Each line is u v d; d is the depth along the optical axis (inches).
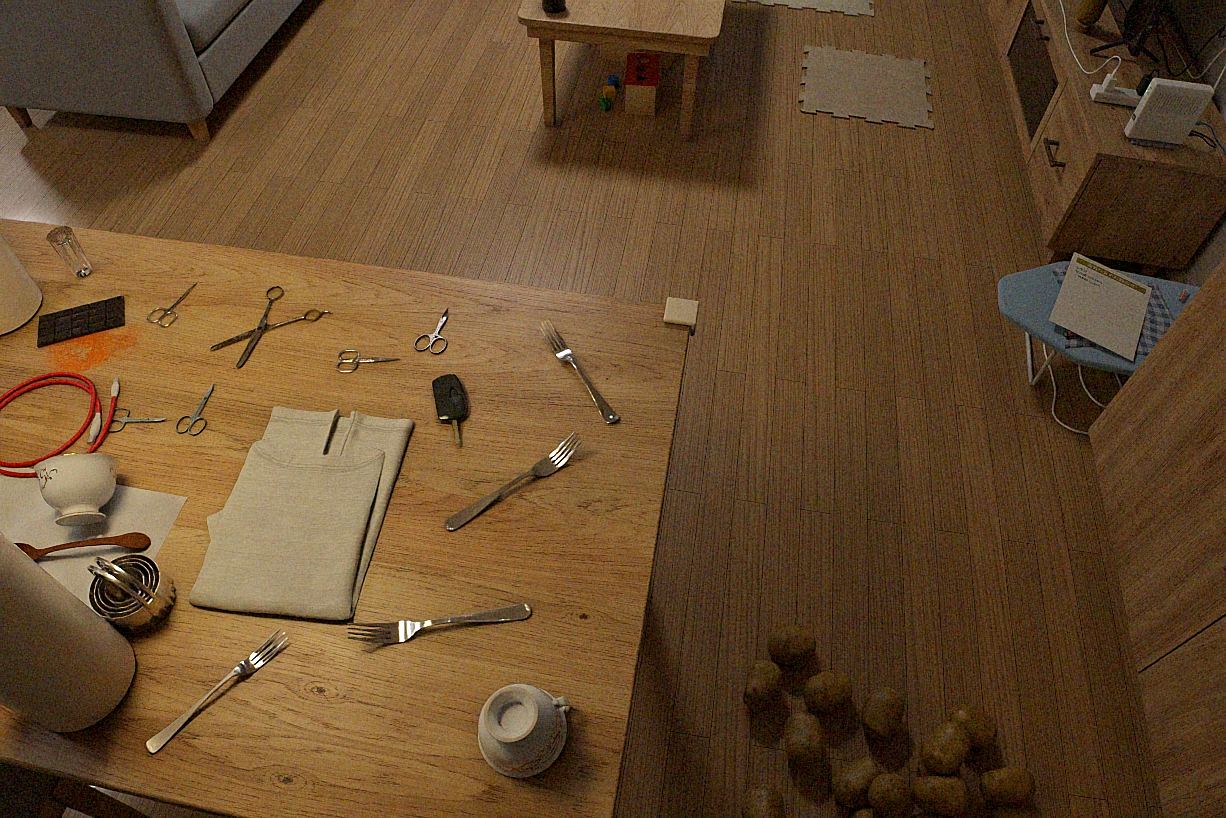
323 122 106.82
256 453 42.02
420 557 39.20
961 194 100.59
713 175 101.50
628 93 106.64
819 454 76.65
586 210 96.93
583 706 35.12
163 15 88.21
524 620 37.42
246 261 51.22
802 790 58.78
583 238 93.95
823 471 75.52
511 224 95.16
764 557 70.11
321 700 34.97
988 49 122.30
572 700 35.27
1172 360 63.02
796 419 79.05
